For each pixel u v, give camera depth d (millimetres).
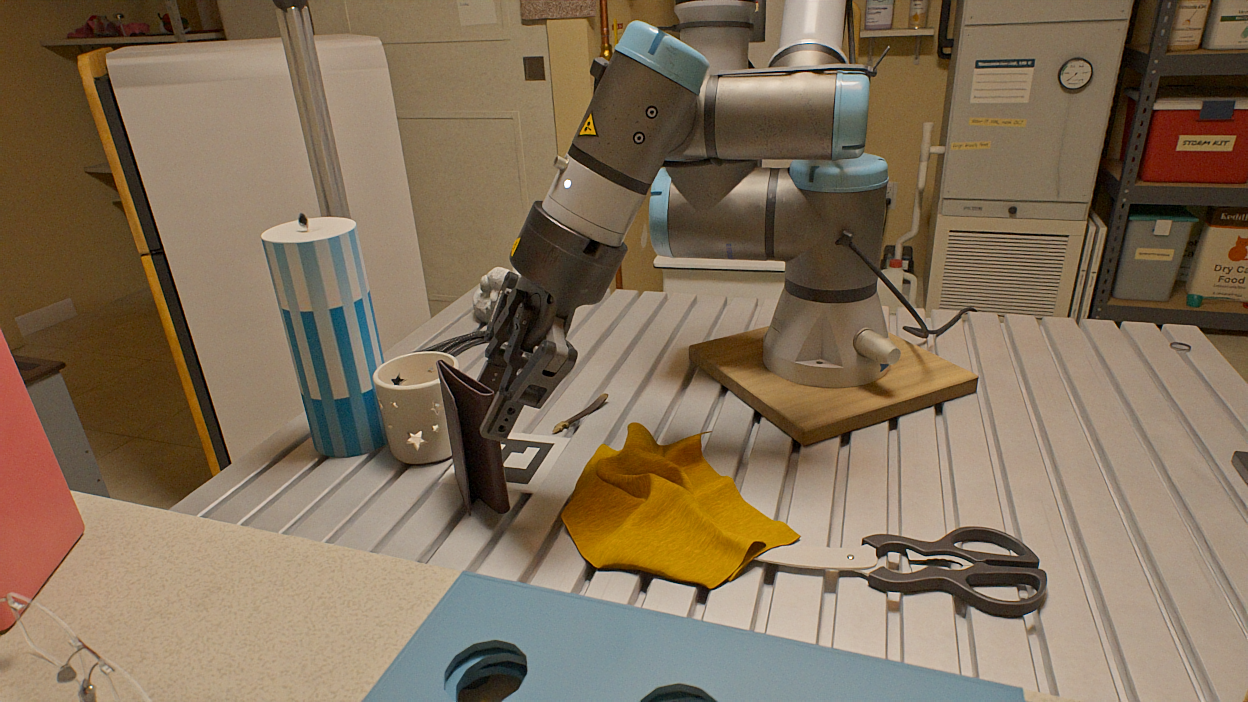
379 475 670
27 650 342
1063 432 683
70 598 371
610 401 773
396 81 2419
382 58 1615
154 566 390
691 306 1009
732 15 684
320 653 332
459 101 2378
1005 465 641
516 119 2339
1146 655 457
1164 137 2471
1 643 346
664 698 280
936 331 873
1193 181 2502
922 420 712
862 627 487
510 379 552
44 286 3231
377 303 1791
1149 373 796
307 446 721
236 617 354
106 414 2506
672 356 862
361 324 667
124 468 2199
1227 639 466
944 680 274
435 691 280
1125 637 470
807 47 567
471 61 2312
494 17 2231
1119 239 2601
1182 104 2407
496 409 566
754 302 1000
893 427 726
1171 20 2314
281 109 1560
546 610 314
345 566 383
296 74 692
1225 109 2373
